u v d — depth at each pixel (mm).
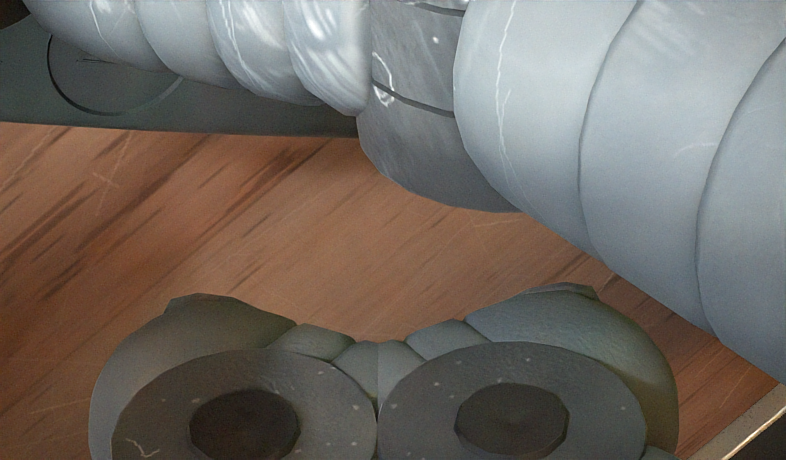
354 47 81
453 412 102
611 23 69
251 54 83
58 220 202
